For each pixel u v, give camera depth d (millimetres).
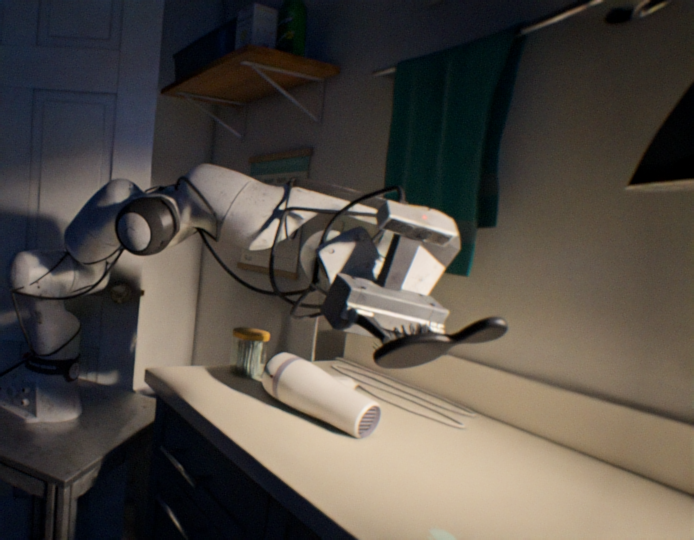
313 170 1374
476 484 612
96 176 1446
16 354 1519
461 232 869
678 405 701
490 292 890
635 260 719
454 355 960
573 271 766
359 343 1177
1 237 1477
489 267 894
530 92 831
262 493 695
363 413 734
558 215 786
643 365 715
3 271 1489
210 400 879
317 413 798
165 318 1944
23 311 1501
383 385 1036
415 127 950
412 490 595
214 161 1883
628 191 729
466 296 940
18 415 1110
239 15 1269
